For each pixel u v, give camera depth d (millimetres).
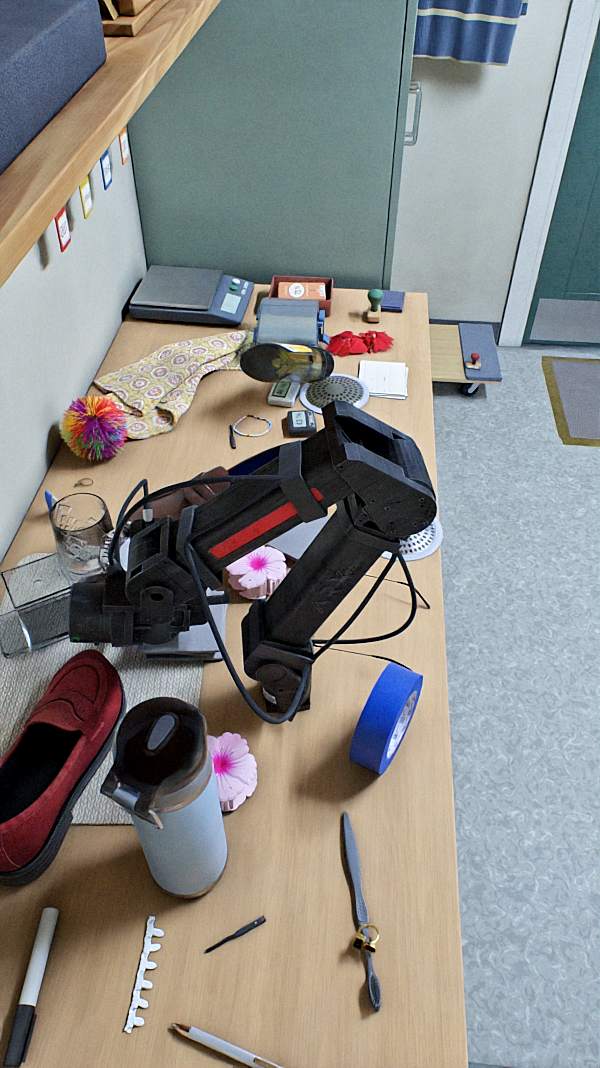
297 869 793
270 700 912
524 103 2521
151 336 1530
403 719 885
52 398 1242
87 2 652
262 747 891
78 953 735
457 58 2360
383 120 1469
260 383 1418
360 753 813
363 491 659
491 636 2085
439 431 2730
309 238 1645
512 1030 1435
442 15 2289
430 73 2483
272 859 800
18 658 971
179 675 955
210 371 1444
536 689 1966
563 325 3067
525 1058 1404
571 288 2961
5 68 509
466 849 1672
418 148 2645
